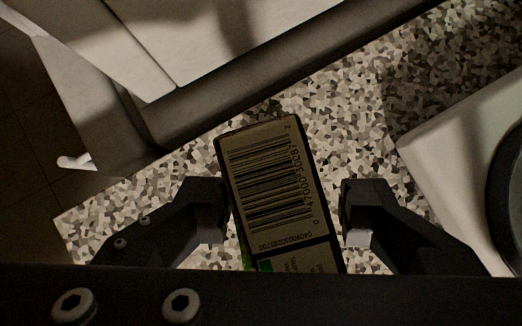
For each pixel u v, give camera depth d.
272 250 0.084
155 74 0.215
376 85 0.221
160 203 0.211
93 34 0.149
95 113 0.272
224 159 0.084
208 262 0.207
